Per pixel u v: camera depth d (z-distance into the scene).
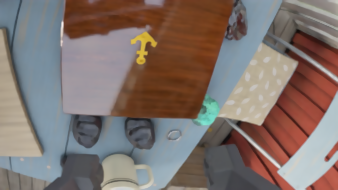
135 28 0.203
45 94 0.324
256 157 1.242
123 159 0.419
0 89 0.281
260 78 0.690
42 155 0.377
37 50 0.282
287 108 1.159
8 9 0.232
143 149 0.441
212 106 0.321
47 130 0.363
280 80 0.726
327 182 0.748
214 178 0.083
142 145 0.384
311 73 1.025
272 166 1.124
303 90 1.077
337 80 0.532
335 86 0.851
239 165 0.081
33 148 0.361
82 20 0.186
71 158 0.089
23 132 0.336
